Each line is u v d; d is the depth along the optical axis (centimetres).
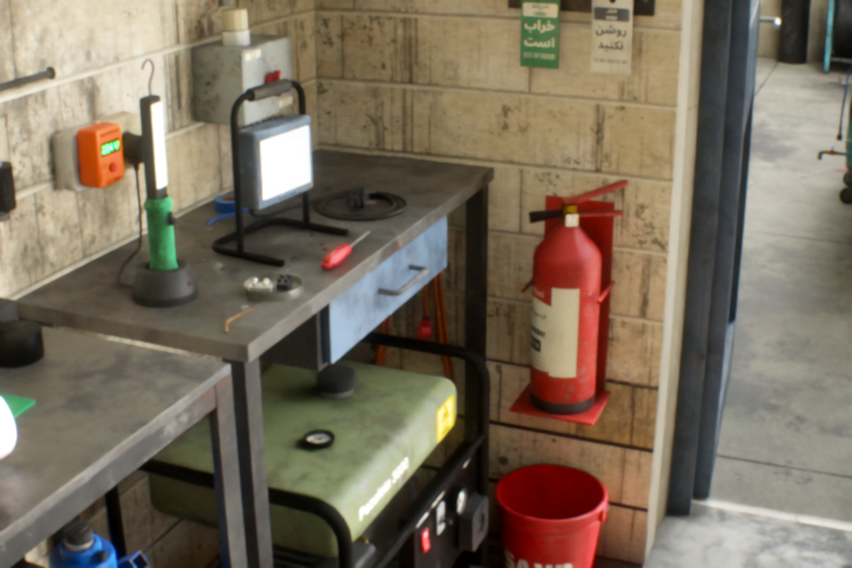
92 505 182.9
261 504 155.1
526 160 224.7
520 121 222.7
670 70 208.1
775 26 289.3
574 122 218.5
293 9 224.5
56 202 166.3
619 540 242.9
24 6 154.0
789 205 493.8
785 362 340.5
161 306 156.7
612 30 206.2
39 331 132.7
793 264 422.3
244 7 207.7
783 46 833.7
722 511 262.8
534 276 219.0
